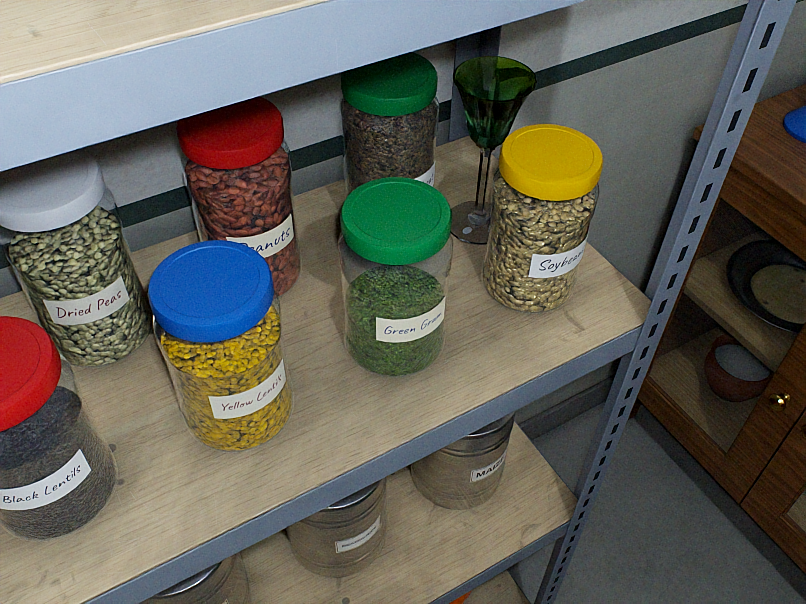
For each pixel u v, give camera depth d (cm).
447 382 76.7
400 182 70.1
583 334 81.2
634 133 127.8
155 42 35.0
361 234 65.3
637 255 155.9
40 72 33.2
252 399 65.8
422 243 64.7
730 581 164.2
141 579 63.5
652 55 117.0
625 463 183.1
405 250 64.5
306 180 97.5
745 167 125.0
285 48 38.3
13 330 57.7
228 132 70.6
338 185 97.1
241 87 38.5
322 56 39.7
